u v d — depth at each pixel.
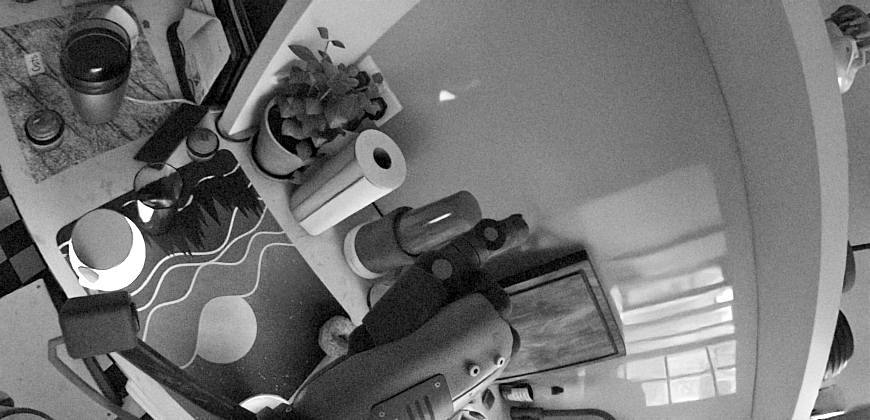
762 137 0.310
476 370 0.147
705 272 0.549
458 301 0.163
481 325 0.154
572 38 0.456
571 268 0.623
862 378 0.437
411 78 0.604
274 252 0.556
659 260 0.583
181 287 0.396
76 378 0.054
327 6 0.363
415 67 0.589
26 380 0.331
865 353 0.413
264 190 0.577
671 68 0.412
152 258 0.370
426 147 0.674
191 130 0.443
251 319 0.476
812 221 0.235
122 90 0.312
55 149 0.264
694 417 0.765
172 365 0.084
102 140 0.333
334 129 0.582
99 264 0.238
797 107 0.203
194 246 0.433
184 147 0.457
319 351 0.559
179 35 0.464
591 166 0.554
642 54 0.422
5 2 0.170
